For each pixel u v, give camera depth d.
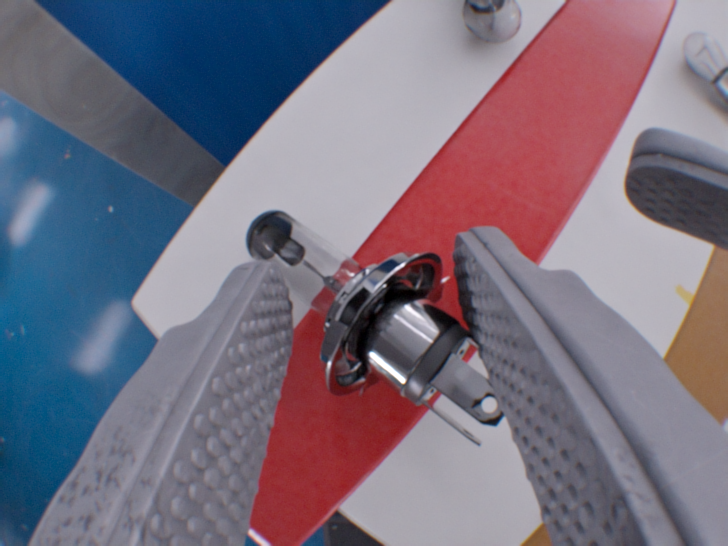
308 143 0.132
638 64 0.117
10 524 1.061
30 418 1.087
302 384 0.121
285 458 0.118
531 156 0.119
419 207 0.123
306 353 0.122
